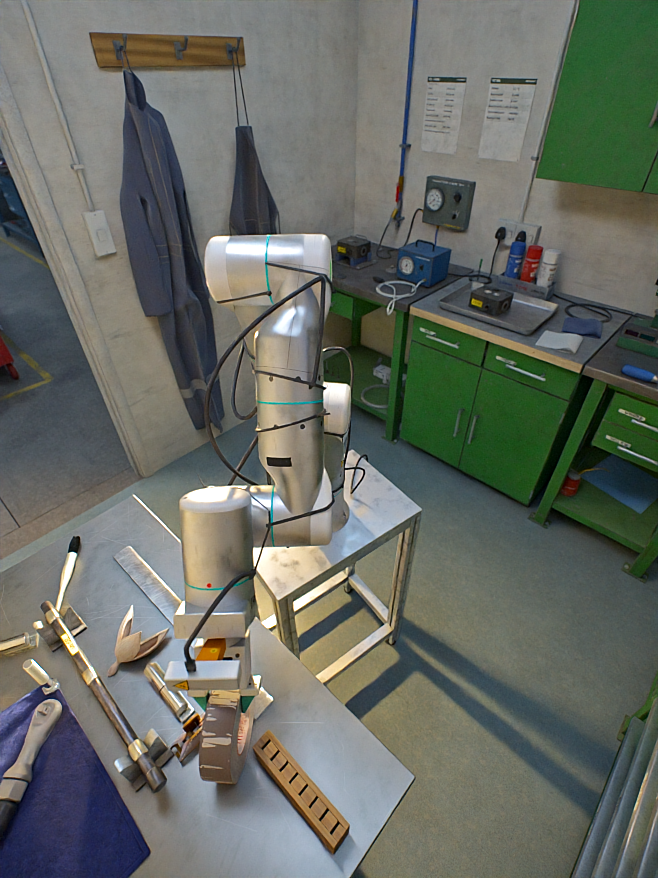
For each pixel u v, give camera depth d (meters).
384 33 2.176
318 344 0.636
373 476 1.378
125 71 1.578
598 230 1.965
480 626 1.837
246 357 2.665
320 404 0.681
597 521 2.022
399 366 2.380
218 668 0.558
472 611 1.887
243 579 0.620
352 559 1.185
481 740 1.529
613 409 1.718
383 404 2.716
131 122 1.654
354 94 2.406
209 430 0.651
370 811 0.681
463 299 2.128
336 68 2.257
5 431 2.820
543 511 2.181
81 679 0.829
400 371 2.413
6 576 0.995
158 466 2.538
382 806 0.686
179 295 2.055
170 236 1.892
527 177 2.054
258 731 0.763
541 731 1.549
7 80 1.404
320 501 0.696
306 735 0.758
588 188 1.917
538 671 1.701
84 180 1.660
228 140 2.014
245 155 2.057
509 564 2.062
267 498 0.697
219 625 0.590
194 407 2.486
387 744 1.522
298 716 0.780
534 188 2.056
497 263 2.338
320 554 1.161
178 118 1.824
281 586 1.091
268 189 2.211
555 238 2.096
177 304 2.069
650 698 1.467
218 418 2.509
